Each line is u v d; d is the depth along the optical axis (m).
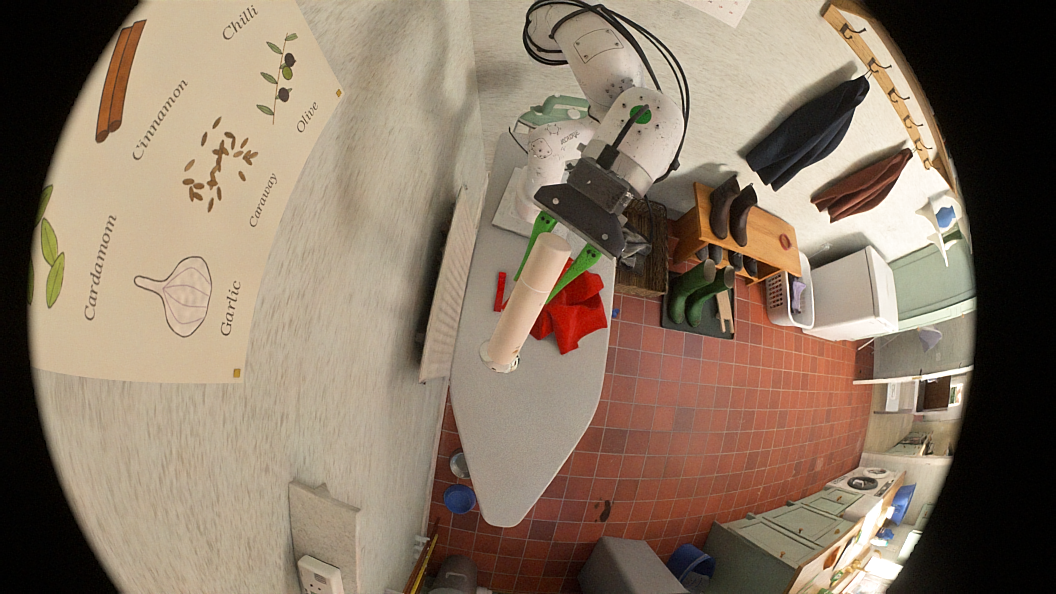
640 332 1.569
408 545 1.045
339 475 0.486
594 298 0.697
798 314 1.438
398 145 0.541
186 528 0.112
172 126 0.093
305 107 0.254
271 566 0.231
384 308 0.651
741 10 0.326
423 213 0.791
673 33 0.553
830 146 0.528
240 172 0.196
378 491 0.700
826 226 1.043
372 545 0.641
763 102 0.628
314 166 0.316
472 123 1.091
